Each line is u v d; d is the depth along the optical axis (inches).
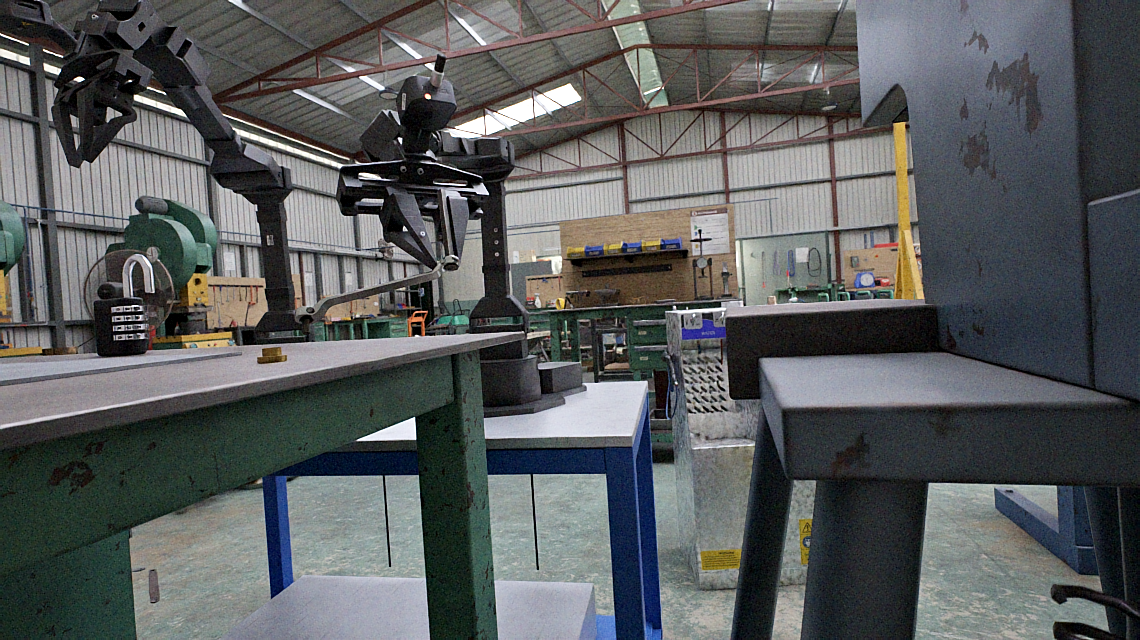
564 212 623.20
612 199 608.46
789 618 60.05
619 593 28.56
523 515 94.71
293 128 440.59
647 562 45.65
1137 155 8.05
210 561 84.06
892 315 14.60
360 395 15.21
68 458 8.47
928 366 11.80
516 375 36.86
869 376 10.98
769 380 11.52
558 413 34.96
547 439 29.01
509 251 637.90
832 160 545.51
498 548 82.25
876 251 355.83
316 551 85.27
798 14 372.68
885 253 354.51
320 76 344.81
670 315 74.45
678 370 71.48
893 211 537.14
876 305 16.05
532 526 89.71
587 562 76.02
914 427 8.23
